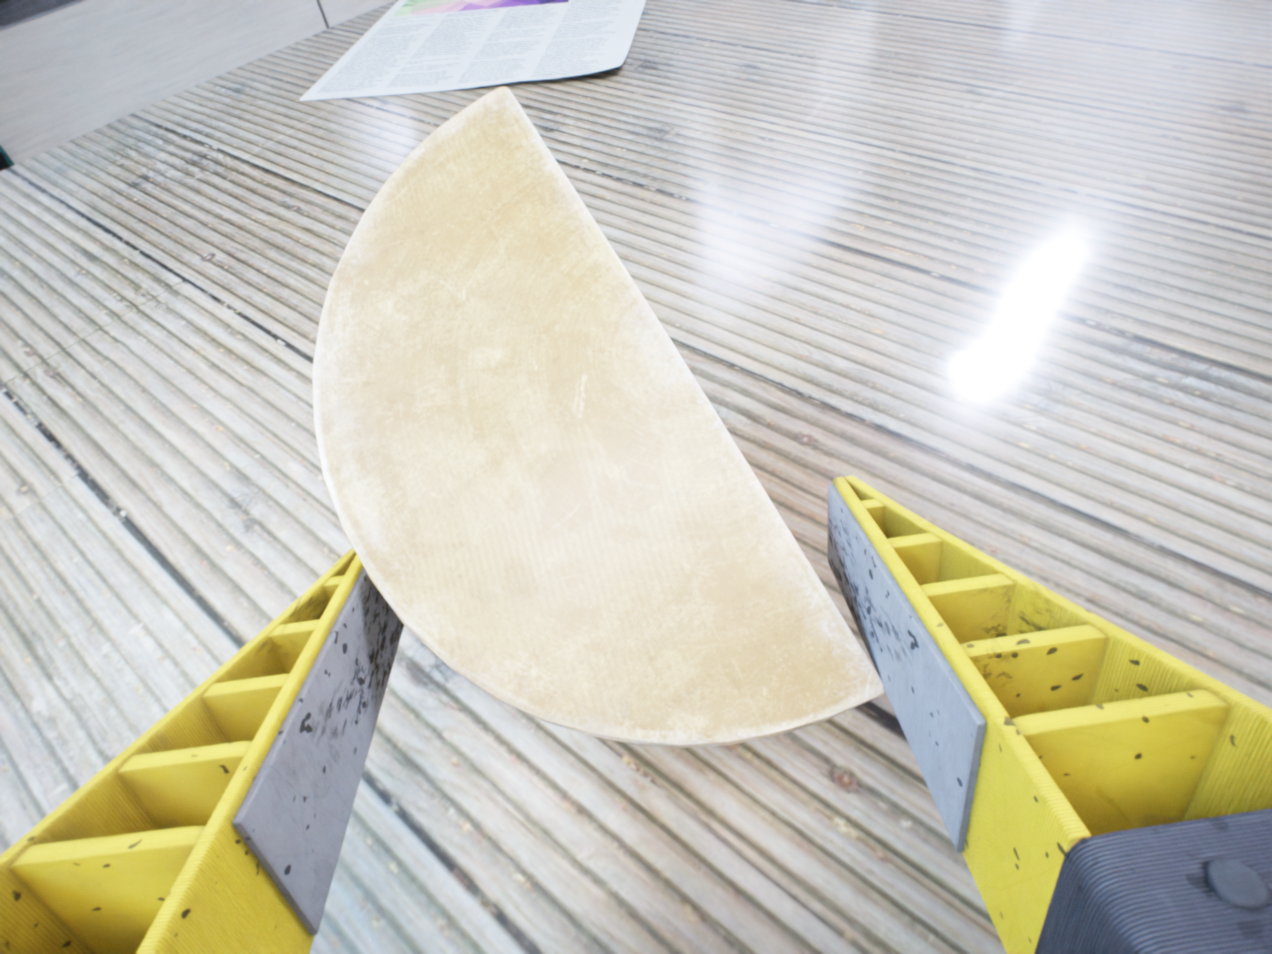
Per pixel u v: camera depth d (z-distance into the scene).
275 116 0.453
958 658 0.087
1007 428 0.220
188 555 0.222
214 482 0.242
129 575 0.219
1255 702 0.074
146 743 0.094
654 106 0.400
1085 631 0.088
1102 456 0.210
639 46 0.463
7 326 0.323
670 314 0.275
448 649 0.119
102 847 0.080
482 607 0.120
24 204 0.408
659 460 0.123
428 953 0.146
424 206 0.138
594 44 0.473
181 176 0.409
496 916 0.149
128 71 0.759
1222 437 0.209
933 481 0.210
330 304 0.135
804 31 0.451
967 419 0.225
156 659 0.198
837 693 0.115
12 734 0.188
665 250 0.304
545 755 0.170
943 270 0.275
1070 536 0.193
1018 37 0.412
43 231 0.382
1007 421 0.222
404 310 0.133
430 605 0.121
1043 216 0.292
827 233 0.300
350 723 0.113
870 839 0.151
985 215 0.297
